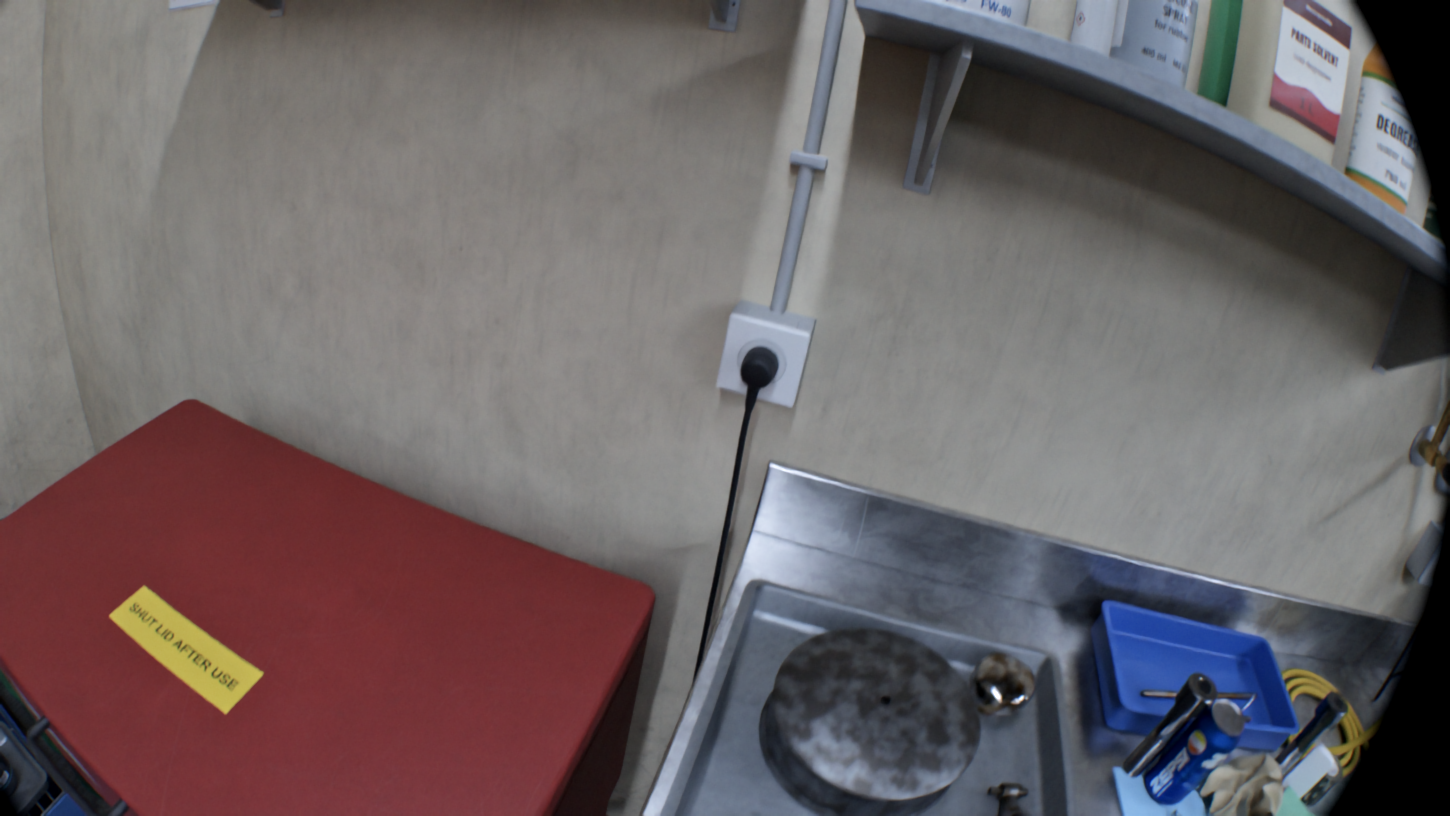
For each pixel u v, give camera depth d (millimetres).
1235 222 532
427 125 764
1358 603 612
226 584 603
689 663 999
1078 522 724
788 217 692
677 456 850
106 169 991
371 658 575
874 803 471
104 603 520
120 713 423
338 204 849
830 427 774
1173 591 701
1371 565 586
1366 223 348
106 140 962
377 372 946
